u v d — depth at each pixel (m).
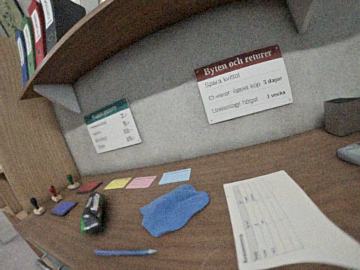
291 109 0.411
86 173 0.769
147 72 0.515
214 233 0.207
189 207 0.277
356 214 0.124
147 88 0.532
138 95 0.549
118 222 0.304
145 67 0.512
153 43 0.479
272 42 0.373
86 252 0.220
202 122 0.509
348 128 0.260
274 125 0.442
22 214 0.621
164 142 0.572
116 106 0.581
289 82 0.392
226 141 0.503
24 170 0.479
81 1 0.498
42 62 0.355
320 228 0.126
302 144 0.347
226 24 0.399
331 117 0.298
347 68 0.308
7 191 0.633
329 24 0.293
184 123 0.529
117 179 0.576
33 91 0.478
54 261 0.353
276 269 0.111
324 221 0.130
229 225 0.212
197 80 0.468
